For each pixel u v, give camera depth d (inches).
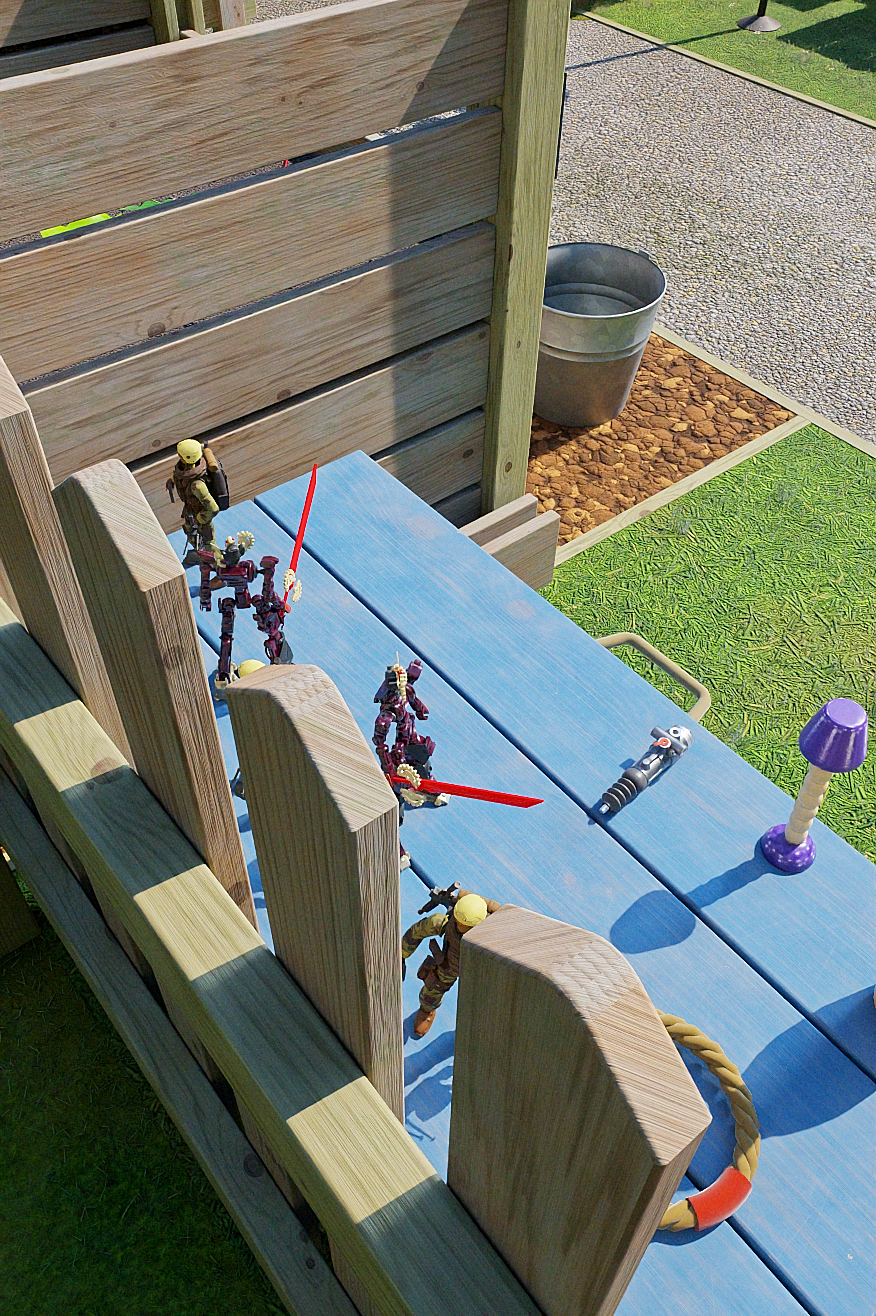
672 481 75.24
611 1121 9.84
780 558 69.92
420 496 61.91
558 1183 11.85
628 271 78.60
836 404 82.18
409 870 33.67
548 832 34.70
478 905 25.87
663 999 30.92
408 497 46.20
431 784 30.39
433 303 53.81
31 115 37.10
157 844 19.57
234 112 41.55
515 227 53.04
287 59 41.69
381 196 48.09
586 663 39.77
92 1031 47.86
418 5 43.91
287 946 17.32
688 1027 29.66
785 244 99.52
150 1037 36.63
